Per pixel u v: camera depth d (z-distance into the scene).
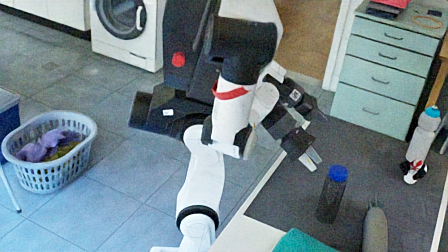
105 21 3.675
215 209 1.627
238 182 2.813
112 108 3.313
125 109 3.319
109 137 3.041
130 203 2.583
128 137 3.061
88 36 4.097
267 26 1.084
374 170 1.795
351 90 3.239
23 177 2.509
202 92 1.319
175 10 1.190
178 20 1.215
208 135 1.217
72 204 2.531
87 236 2.364
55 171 2.487
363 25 3.001
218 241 1.436
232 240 1.445
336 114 3.374
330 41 4.637
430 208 1.649
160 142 3.052
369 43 3.035
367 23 2.983
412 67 2.979
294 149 1.448
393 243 1.497
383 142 1.954
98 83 3.566
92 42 3.891
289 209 1.579
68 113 2.798
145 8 3.504
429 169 1.834
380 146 1.929
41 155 2.520
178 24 1.210
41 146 2.564
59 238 2.335
